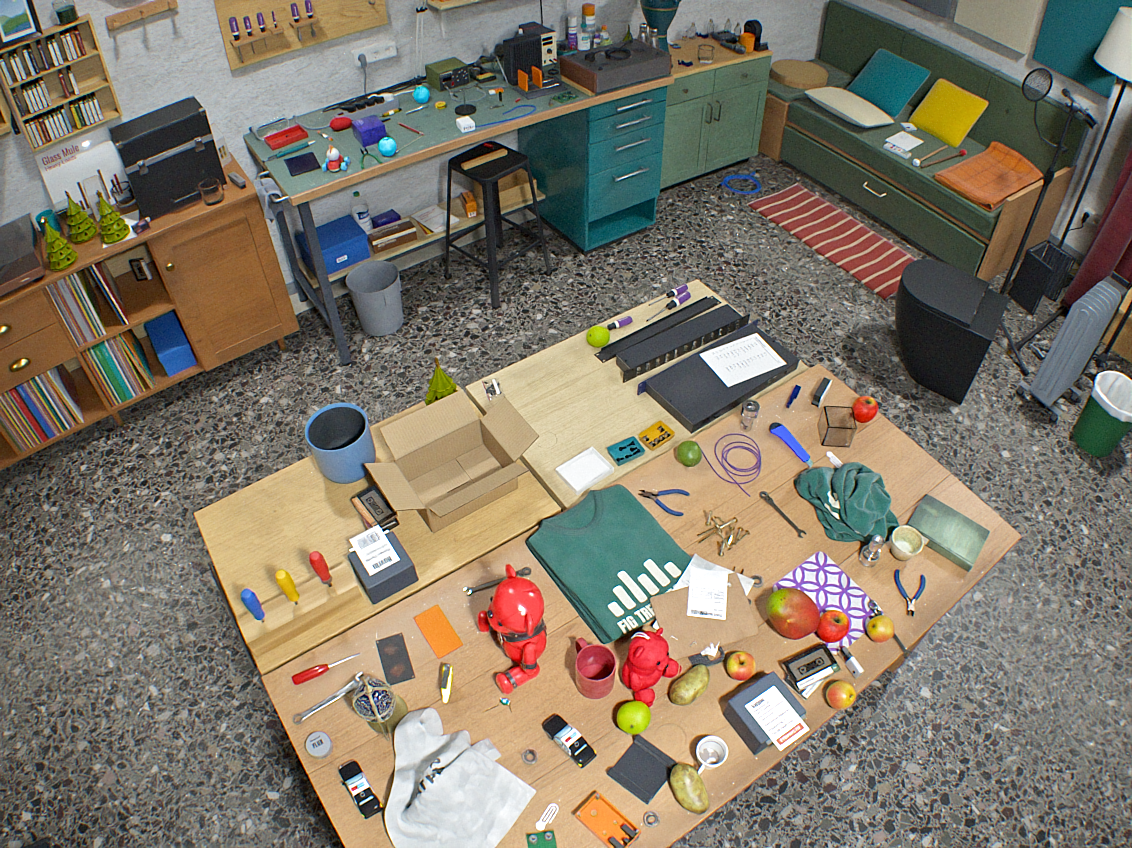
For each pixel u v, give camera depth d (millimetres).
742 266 3780
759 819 2040
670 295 2432
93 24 2339
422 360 3337
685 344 2239
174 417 3128
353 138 2913
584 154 3372
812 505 1847
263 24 2687
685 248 3882
